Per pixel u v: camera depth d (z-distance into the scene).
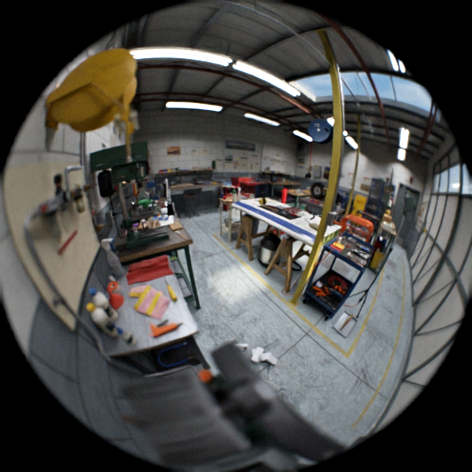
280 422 0.102
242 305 1.544
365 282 1.727
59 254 0.238
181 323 0.498
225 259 2.318
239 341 1.152
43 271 0.124
